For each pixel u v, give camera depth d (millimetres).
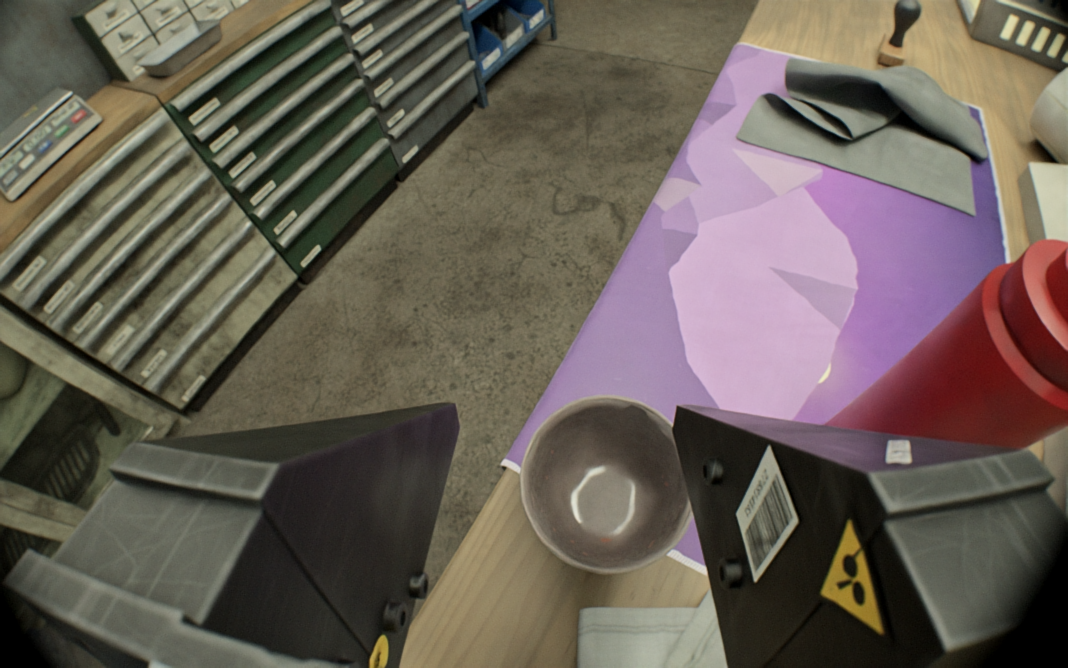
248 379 1392
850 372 253
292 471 51
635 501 224
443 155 1923
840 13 520
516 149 1868
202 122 1044
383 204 1793
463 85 1899
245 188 1187
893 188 332
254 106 1153
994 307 107
